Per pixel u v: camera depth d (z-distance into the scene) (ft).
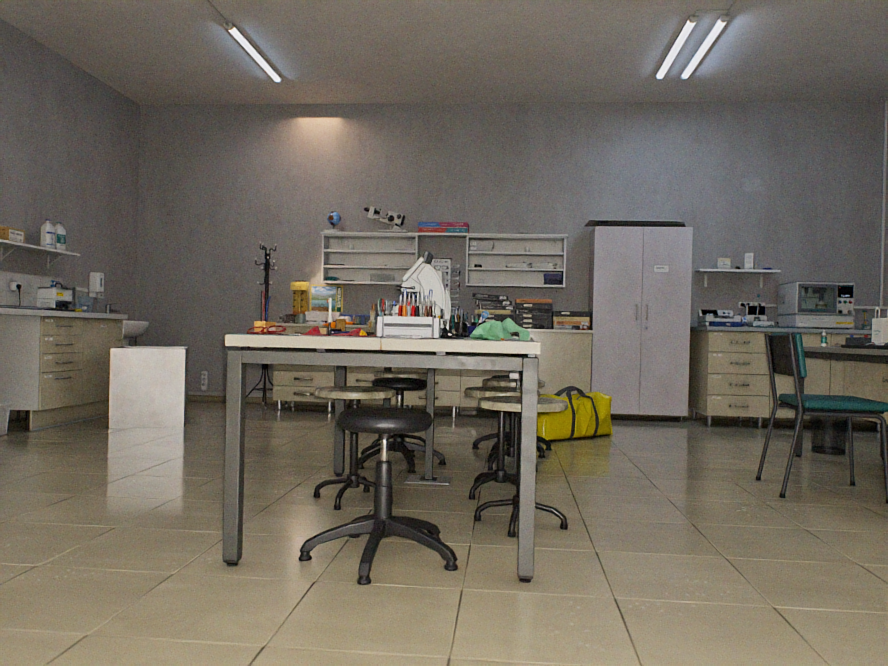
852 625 6.373
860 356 12.931
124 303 23.782
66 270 20.628
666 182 22.885
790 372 11.911
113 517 9.379
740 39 17.985
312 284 23.941
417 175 23.610
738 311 22.695
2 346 16.825
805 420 22.493
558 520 9.767
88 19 17.719
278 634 5.901
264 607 6.467
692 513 10.335
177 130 24.349
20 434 16.211
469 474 12.821
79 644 5.630
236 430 7.519
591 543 8.717
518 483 9.458
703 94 22.085
